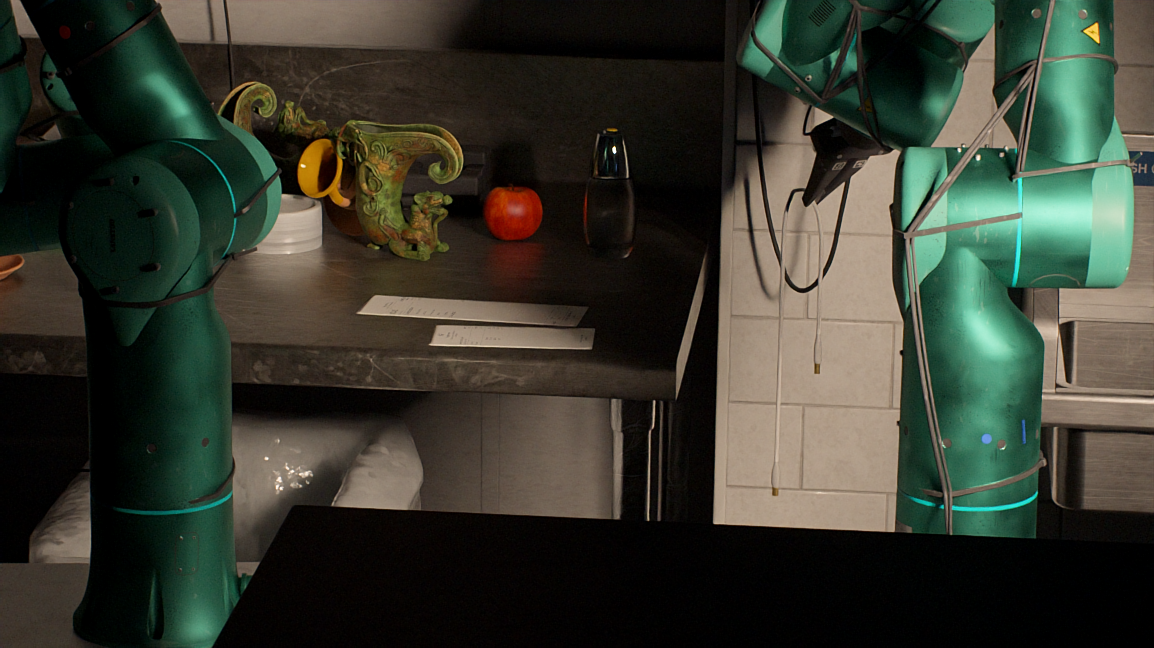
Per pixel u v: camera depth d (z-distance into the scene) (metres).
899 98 3.352
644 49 4.282
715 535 1.672
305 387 4.442
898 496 3.052
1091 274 2.955
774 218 3.962
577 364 3.552
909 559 1.642
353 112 4.297
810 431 4.025
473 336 3.624
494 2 4.283
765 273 3.980
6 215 3.155
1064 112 2.965
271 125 4.312
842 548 1.656
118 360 2.931
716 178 4.273
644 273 3.884
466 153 4.200
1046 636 1.545
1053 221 2.932
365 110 4.295
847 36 3.289
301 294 3.777
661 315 3.714
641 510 3.633
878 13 3.277
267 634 1.534
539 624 1.551
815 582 1.609
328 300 3.754
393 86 4.283
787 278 3.903
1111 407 3.578
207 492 2.975
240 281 3.826
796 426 4.025
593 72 4.253
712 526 1.684
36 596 3.105
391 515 1.694
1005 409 2.981
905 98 3.352
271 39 4.326
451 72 4.271
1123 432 3.614
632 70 4.247
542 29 4.288
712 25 4.265
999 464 2.993
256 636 1.532
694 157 4.268
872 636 1.542
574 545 1.655
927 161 2.958
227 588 3.016
